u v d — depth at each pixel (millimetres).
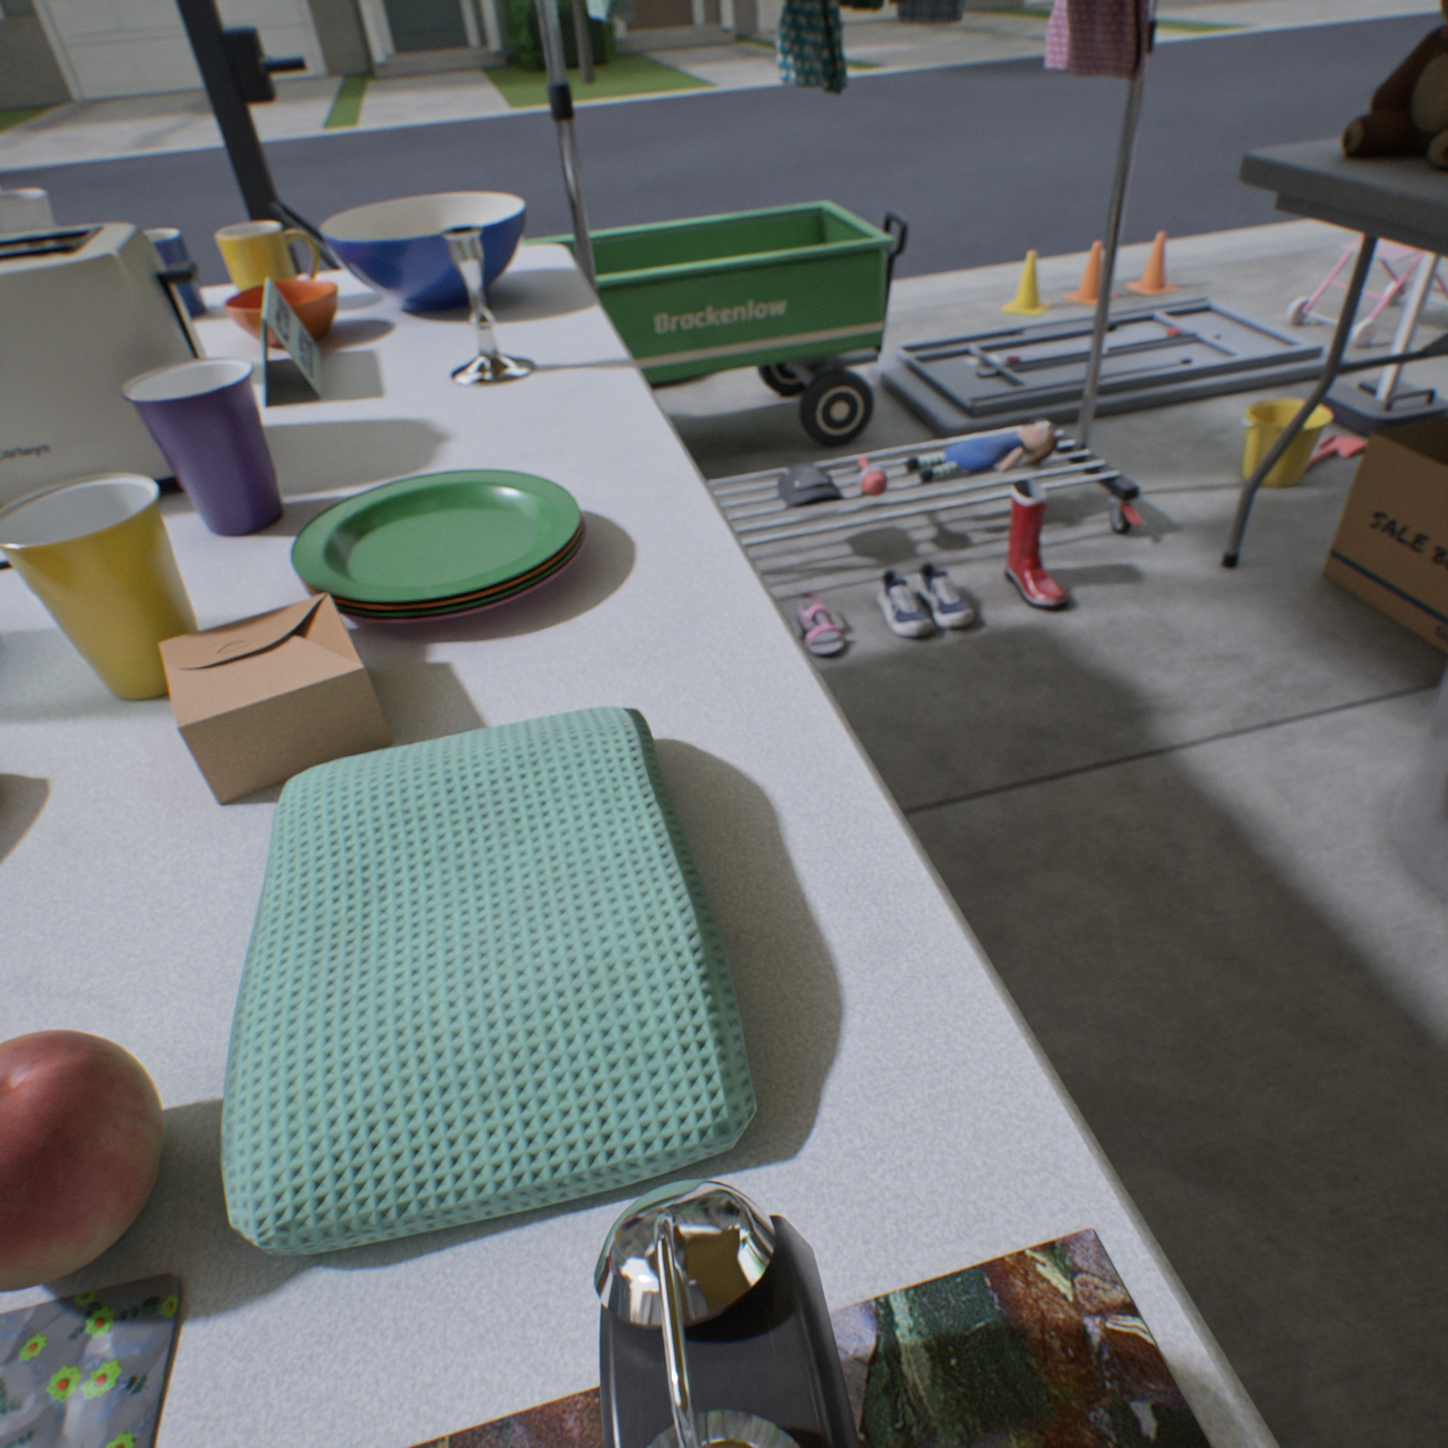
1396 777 1552
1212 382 2738
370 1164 341
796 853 487
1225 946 1325
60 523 610
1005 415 2645
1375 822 1481
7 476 825
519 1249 347
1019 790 1584
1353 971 1282
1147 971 1302
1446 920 1335
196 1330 333
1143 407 2724
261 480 786
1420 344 2971
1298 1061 1188
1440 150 1491
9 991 451
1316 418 2298
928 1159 363
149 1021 433
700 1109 356
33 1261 315
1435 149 1495
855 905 459
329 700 541
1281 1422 910
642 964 381
